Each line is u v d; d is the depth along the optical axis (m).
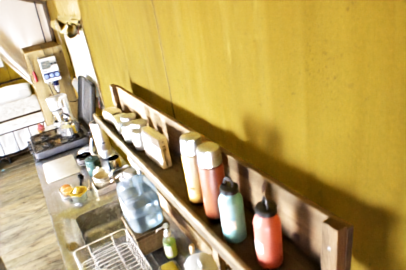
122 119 1.637
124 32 1.913
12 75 6.374
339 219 0.759
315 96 0.818
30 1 4.101
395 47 0.608
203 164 0.980
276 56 0.890
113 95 2.077
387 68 0.636
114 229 2.180
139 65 1.877
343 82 0.736
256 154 1.123
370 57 0.660
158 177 1.308
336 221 0.740
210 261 1.273
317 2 0.726
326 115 0.810
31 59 3.618
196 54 1.263
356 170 0.782
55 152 2.946
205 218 1.083
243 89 1.069
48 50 3.676
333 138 0.813
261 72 0.967
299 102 0.870
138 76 1.950
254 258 0.906
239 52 1.026
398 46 0.603
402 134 0.653
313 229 0.831
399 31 0.591
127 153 1.603
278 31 0.855
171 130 1.478
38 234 3.448
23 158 5.207
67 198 2.301
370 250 0.818
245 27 0.959
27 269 2.997
